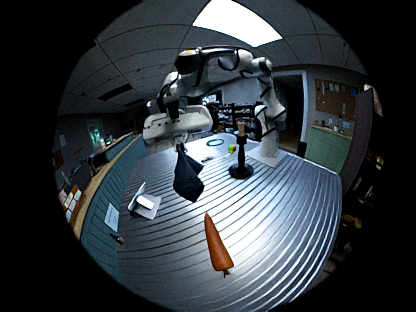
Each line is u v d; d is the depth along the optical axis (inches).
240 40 33.73
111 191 17.19
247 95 118.73
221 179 21.24
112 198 16.16
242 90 122.18
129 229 7.91
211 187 19.23
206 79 10.32
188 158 9.14
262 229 9.70
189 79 9.11
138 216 11.26
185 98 9.97
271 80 16.60
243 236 9.34
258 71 14.58
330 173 14.03
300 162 22.07
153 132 8.16
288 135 136.25
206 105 171.74
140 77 54.69
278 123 138.69
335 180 11.32
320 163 49.27
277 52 39.59
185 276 3.75
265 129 24.61
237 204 14.72
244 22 16.22
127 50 14.81
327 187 11.21
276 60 53.12
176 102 7.28
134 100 114.74
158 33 15.67
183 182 8.81
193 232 10.35
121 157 32.40
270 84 17.52
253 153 30.08
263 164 24.49
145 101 155.44
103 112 74.41
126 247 4.41
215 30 23.86
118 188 22.42
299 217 9.19
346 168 10.18
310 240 4.90
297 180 16.53
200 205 15.13
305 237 5.75
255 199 15.05
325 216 6.71
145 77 59.71
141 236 7.71
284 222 9.86
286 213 10.83
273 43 29.81
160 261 4.95
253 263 5.33
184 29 19.41
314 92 47.40
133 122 171.98
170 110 7.67
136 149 59.09
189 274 4.15
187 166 8.57
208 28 21.69
